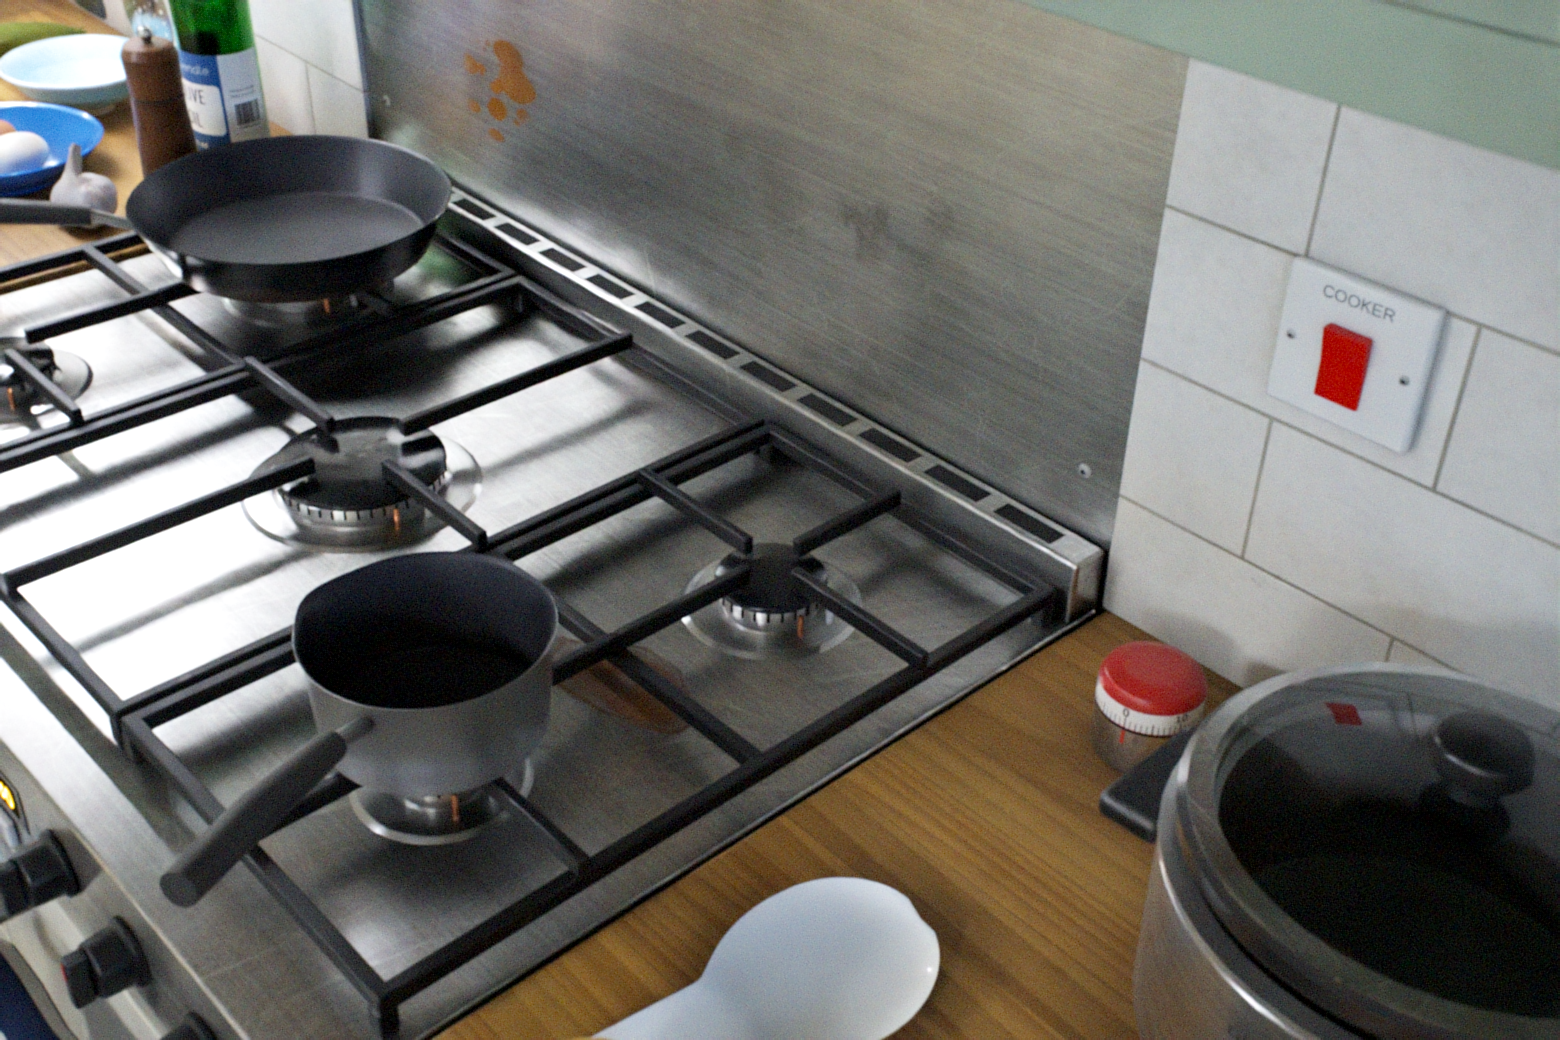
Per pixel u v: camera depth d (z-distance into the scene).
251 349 1.462
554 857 0.988
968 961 0.925
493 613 1.051
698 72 1.304
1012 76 1.079
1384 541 0.993
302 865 0.981
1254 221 0.979
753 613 1.148
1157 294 1.048
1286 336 0.980
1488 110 0.530
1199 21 0.591
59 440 1.285
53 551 1.222
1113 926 0.947
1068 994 0.909
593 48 1.392
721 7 1.259
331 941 0.897
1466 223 0.888
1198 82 0.974
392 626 1.051
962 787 1.033
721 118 1.304
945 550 1.236
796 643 1.145
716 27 1.271
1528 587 0.938
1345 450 0.990
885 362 1.264
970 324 1.185
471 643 1.067
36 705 1.090
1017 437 1.190
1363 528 1.000
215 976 0.917
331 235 1.542
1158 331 1.058
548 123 1.478
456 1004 0.903
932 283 1.198
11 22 1.965
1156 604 1.142
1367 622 1.022
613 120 1.407
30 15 2.091
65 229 1.627
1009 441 1.198
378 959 0.927
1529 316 0.882
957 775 1.041
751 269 1.342
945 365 1.218
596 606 1.179
